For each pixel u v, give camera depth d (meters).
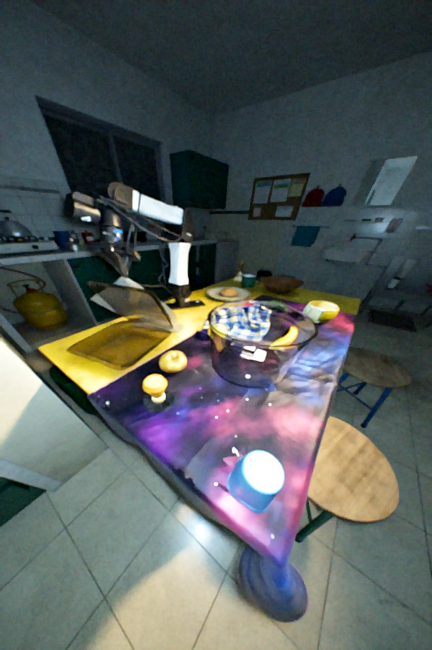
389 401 1.172
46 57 1.306
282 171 2.347
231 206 2.915
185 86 1.892
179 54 1.530
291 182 2.345
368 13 1.209
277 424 0.375
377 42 1.400
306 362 0.544
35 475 0.649
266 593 0.242
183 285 0.783
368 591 0.565
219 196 2.734
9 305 1.749
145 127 1.928
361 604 0.545
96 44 1.446
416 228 1.894
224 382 0.471
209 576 0.584
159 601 0.545
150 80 1.789
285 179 2.361
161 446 0.333
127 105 1.744
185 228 0.639
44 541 0.643
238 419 0.384
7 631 0.502
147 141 2.058
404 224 2.011
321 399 0.430
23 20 1.184
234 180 2.699
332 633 0.506
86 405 0.977
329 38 1.376
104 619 0.519
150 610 0.532
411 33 1.330
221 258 2.937
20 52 1.224
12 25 1.164
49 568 0.593
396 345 1.717
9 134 1.333
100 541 0.645
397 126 1.720
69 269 1.488
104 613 0.527
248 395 0.437
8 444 0.529
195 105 2.200
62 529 0.668
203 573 0.589
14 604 0.537
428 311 2.281
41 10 1.214
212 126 2.487
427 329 1.988
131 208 0.493
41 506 0.721
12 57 1.211
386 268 2.174
